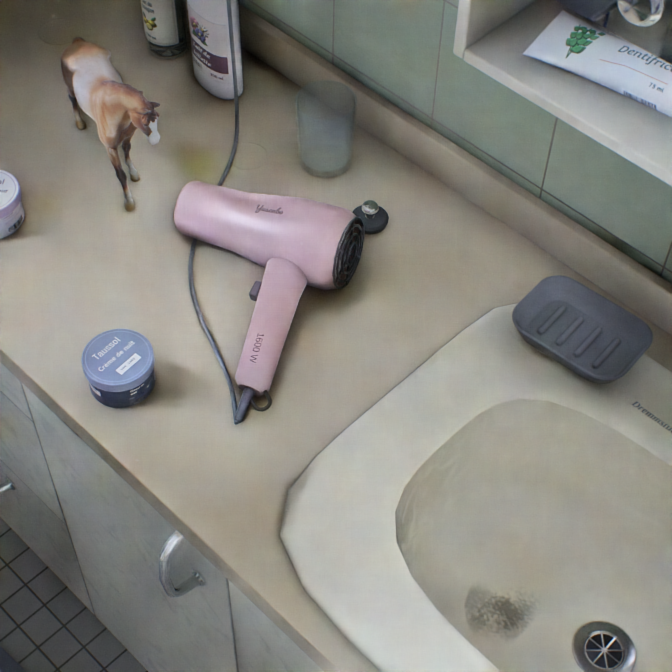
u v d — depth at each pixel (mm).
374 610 979
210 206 1195
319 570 1000
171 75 1413
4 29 1460
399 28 1240
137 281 1213
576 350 1139
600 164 1140
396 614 977
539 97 944
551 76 956
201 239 1219
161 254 1237
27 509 1702
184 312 1189
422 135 1287
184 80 1408
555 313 1166
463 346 1151
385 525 1029
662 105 911
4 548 1959
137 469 1075
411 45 1241
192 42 1363
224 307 1194
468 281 1221
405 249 1247
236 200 1193
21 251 1236
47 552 1776
